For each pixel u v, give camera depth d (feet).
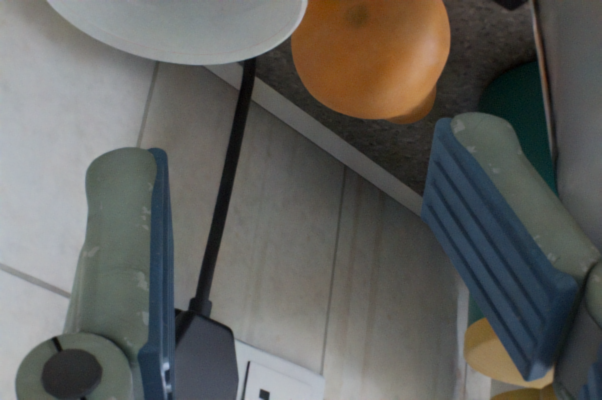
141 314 0.390
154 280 0.409
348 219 1.776
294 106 1.669
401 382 1.804
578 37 0.618
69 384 0.357
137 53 0.919
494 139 0.490
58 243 1.248
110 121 1.364
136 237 0.425
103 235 0.429
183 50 0.925
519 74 1.448
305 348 1.603
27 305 1.188
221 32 0.921
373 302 1.785
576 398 0.442
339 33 1.187
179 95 1.489
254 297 1.530
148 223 0.435
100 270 0.412
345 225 1.765
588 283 0.417
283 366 1.495
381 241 1.847
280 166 1.650
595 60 0.591
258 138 1.619
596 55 0.591
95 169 0.461
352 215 1.788
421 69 1.196
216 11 0.926
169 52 0.926
